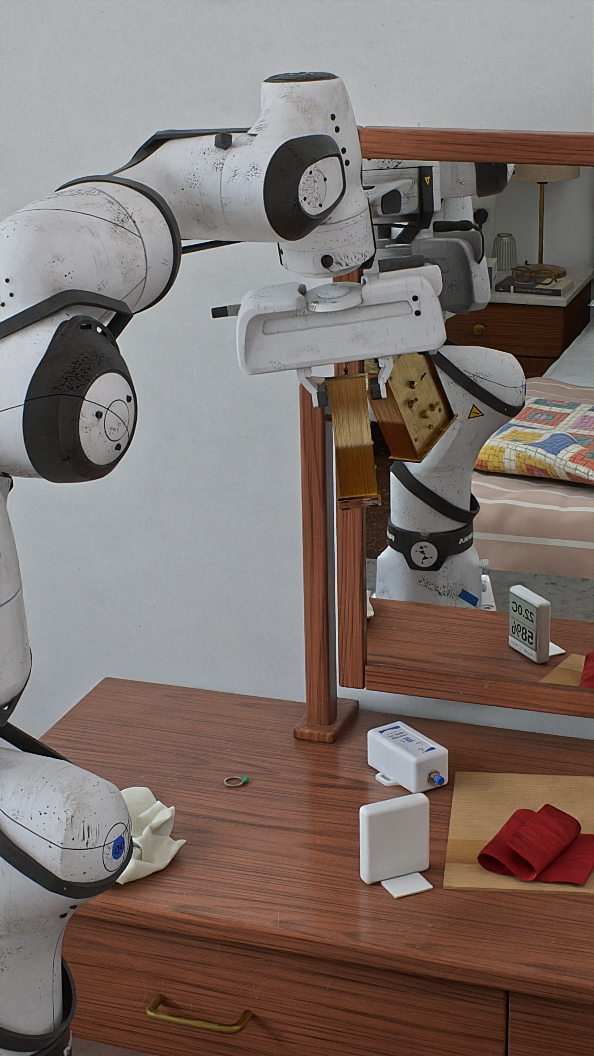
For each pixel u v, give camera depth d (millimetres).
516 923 1791
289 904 1831
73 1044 1829
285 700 2255
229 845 1939
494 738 2150
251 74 2046
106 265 1491
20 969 1540
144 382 2206
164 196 1756
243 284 2127
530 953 1743
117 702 2260
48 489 2294
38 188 2172
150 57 2078
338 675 2245
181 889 1861
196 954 1849
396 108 2006
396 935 1776
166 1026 1889
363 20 1988
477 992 1758
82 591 2325
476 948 1753
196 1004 1869
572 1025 1736
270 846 1935
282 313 1868
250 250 2111
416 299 1863
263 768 2095
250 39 2034
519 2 1930
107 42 2089
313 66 2021
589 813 1978
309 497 2072
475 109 1979
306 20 2008
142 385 2208
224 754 2128
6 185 2184
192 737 2169
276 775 2079
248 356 1891
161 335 2180
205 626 2283
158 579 2284
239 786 2057
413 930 1783
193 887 1864
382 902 1831
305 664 2141
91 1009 1914
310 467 2060
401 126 2011
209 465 2213
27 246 1457
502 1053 1770
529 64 1946
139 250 1520
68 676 2371
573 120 1950
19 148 2164
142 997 1888
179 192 1752
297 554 2212
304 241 1818
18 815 1474
